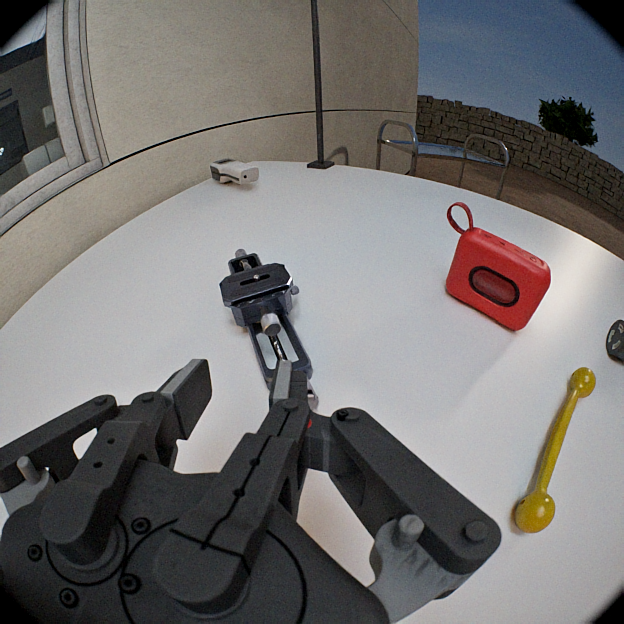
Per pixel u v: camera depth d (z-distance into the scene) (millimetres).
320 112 559
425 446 164
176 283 310
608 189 3927
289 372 107
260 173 659
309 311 263
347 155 1512
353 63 1112
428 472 51
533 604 56
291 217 424
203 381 114
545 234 407
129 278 330
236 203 494
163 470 51
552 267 318
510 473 137
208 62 489
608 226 2994
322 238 367
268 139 871
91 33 175
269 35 584
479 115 5250
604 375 173
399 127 2356
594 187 4229
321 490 148
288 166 699
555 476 124
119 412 75
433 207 456
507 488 130
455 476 145
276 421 72
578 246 386
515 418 167
